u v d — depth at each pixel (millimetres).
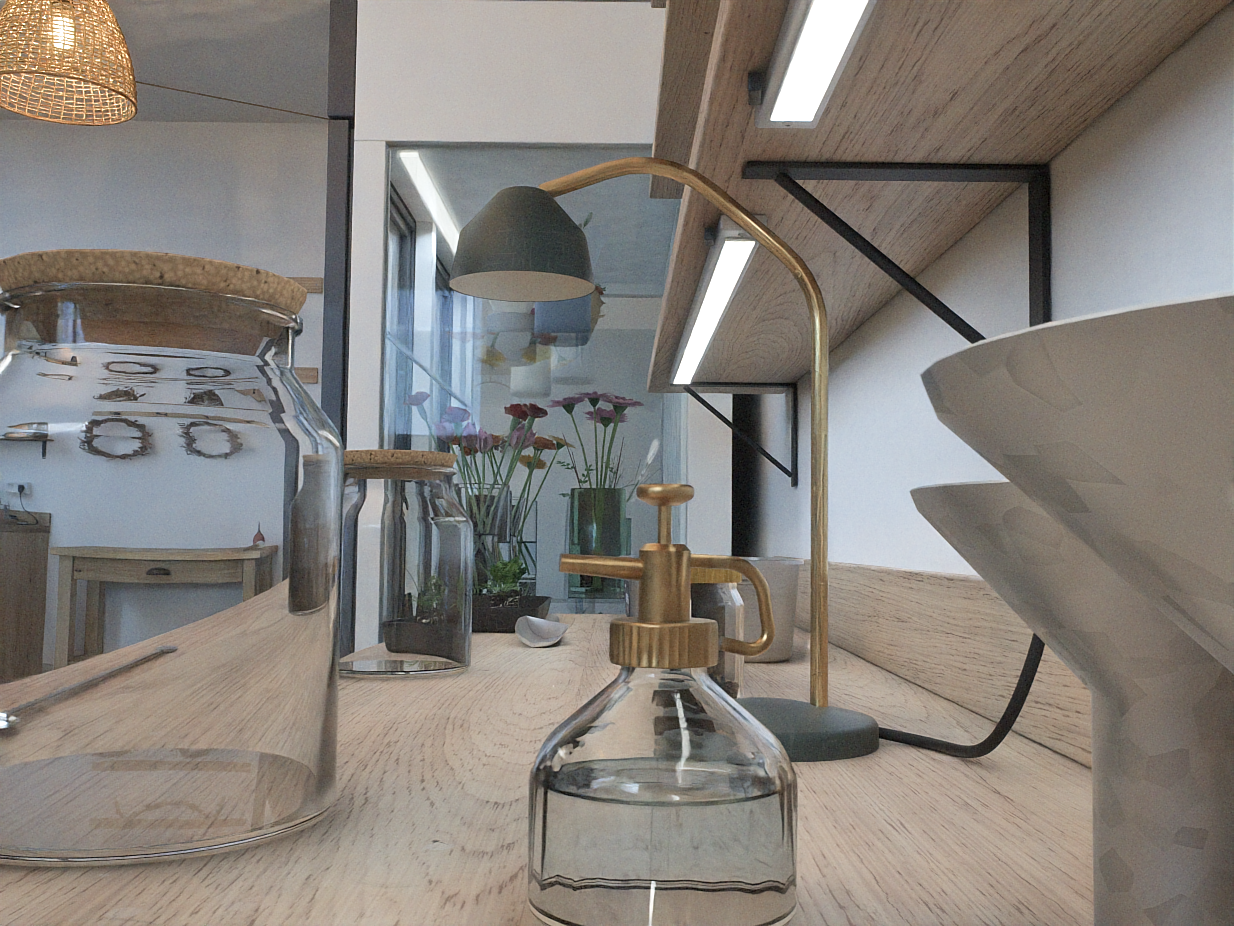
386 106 2041
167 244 4608
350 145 2053
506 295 718
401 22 2050
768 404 2006
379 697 829
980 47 538
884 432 1133
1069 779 567
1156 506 135
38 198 4618
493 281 713
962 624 810
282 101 4407
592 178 679
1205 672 262
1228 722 268
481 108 2041
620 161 679
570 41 2049
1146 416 125
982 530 273
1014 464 155
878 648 1067
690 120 1486
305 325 4591
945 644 851
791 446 1695
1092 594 261
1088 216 646
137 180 4623
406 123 2040
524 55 2047
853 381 1285
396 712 759
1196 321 114
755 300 1109
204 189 4621
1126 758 279
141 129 4634
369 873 395
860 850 432
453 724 713
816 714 640
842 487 1341
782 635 1095
